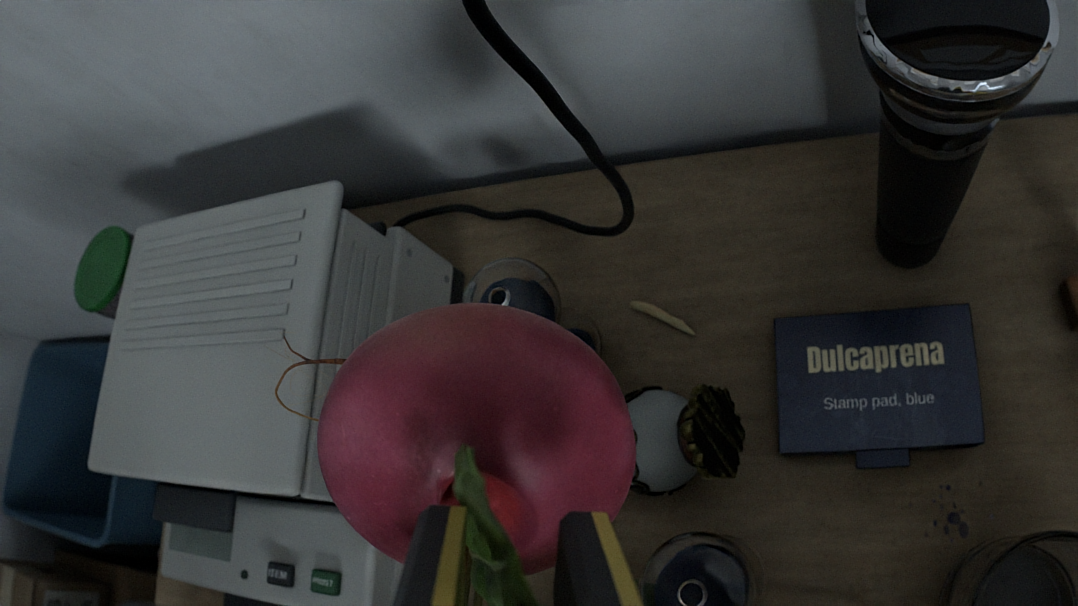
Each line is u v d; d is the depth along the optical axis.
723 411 0.366
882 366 0.360
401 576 0.100
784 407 0.375
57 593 1.024
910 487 0.349
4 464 1.196
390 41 0.393
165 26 0.375
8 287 0.910
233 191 0.590
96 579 1.129
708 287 0.435
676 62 0.398
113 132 0.492
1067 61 0.343
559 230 0.492
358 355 0.169
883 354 0.361
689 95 0.429
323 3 0.361
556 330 0.172
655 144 0.488
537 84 0.230
